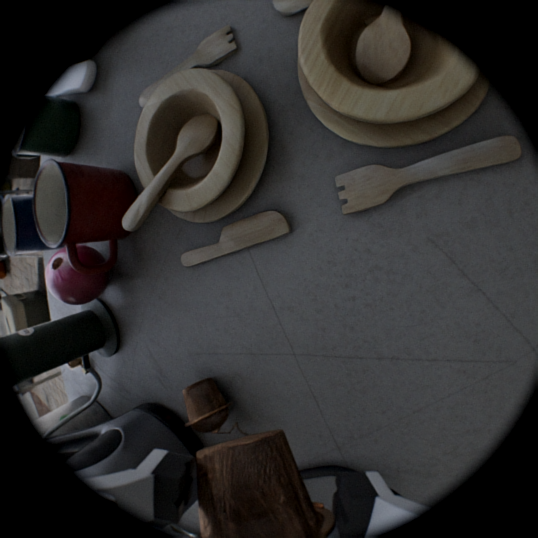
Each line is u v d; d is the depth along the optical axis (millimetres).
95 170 234
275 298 221
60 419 345
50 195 244
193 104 196
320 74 142
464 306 162
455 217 155
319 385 218
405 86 132
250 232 212
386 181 164
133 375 336
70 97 304
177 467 73
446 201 156
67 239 219
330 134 179
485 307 156
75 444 270
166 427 287
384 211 173
